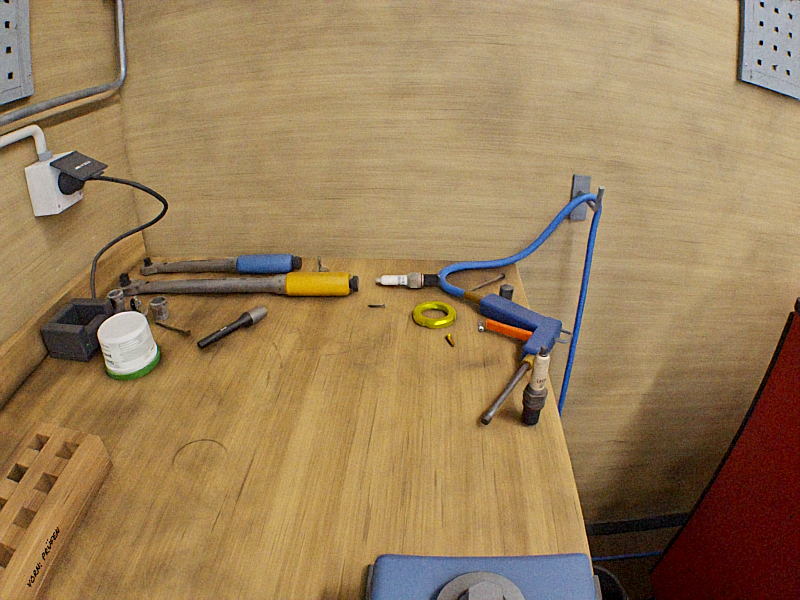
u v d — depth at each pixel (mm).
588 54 655
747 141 682
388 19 658
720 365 932
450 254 855
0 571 246
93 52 624
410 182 794
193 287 711
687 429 1034
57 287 628
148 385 530
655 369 948
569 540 356
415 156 771
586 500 1181
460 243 843
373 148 769
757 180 715
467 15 645
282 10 655
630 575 1119
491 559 272
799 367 550
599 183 764
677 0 579
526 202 795
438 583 258
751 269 808
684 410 1003
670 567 864
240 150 782
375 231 844
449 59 685
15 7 398
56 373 540
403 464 439
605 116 704
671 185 748
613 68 661
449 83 705
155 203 840
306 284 692
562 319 904
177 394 519
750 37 569
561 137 732
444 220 824
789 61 571
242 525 373
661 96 671
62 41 537
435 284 718
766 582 518
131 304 684
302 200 823
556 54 662
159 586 310
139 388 525
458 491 410
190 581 319
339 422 488
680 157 720
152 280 769
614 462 1100
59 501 324
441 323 634
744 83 629
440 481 421
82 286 656
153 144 780
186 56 696
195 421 482
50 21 495
